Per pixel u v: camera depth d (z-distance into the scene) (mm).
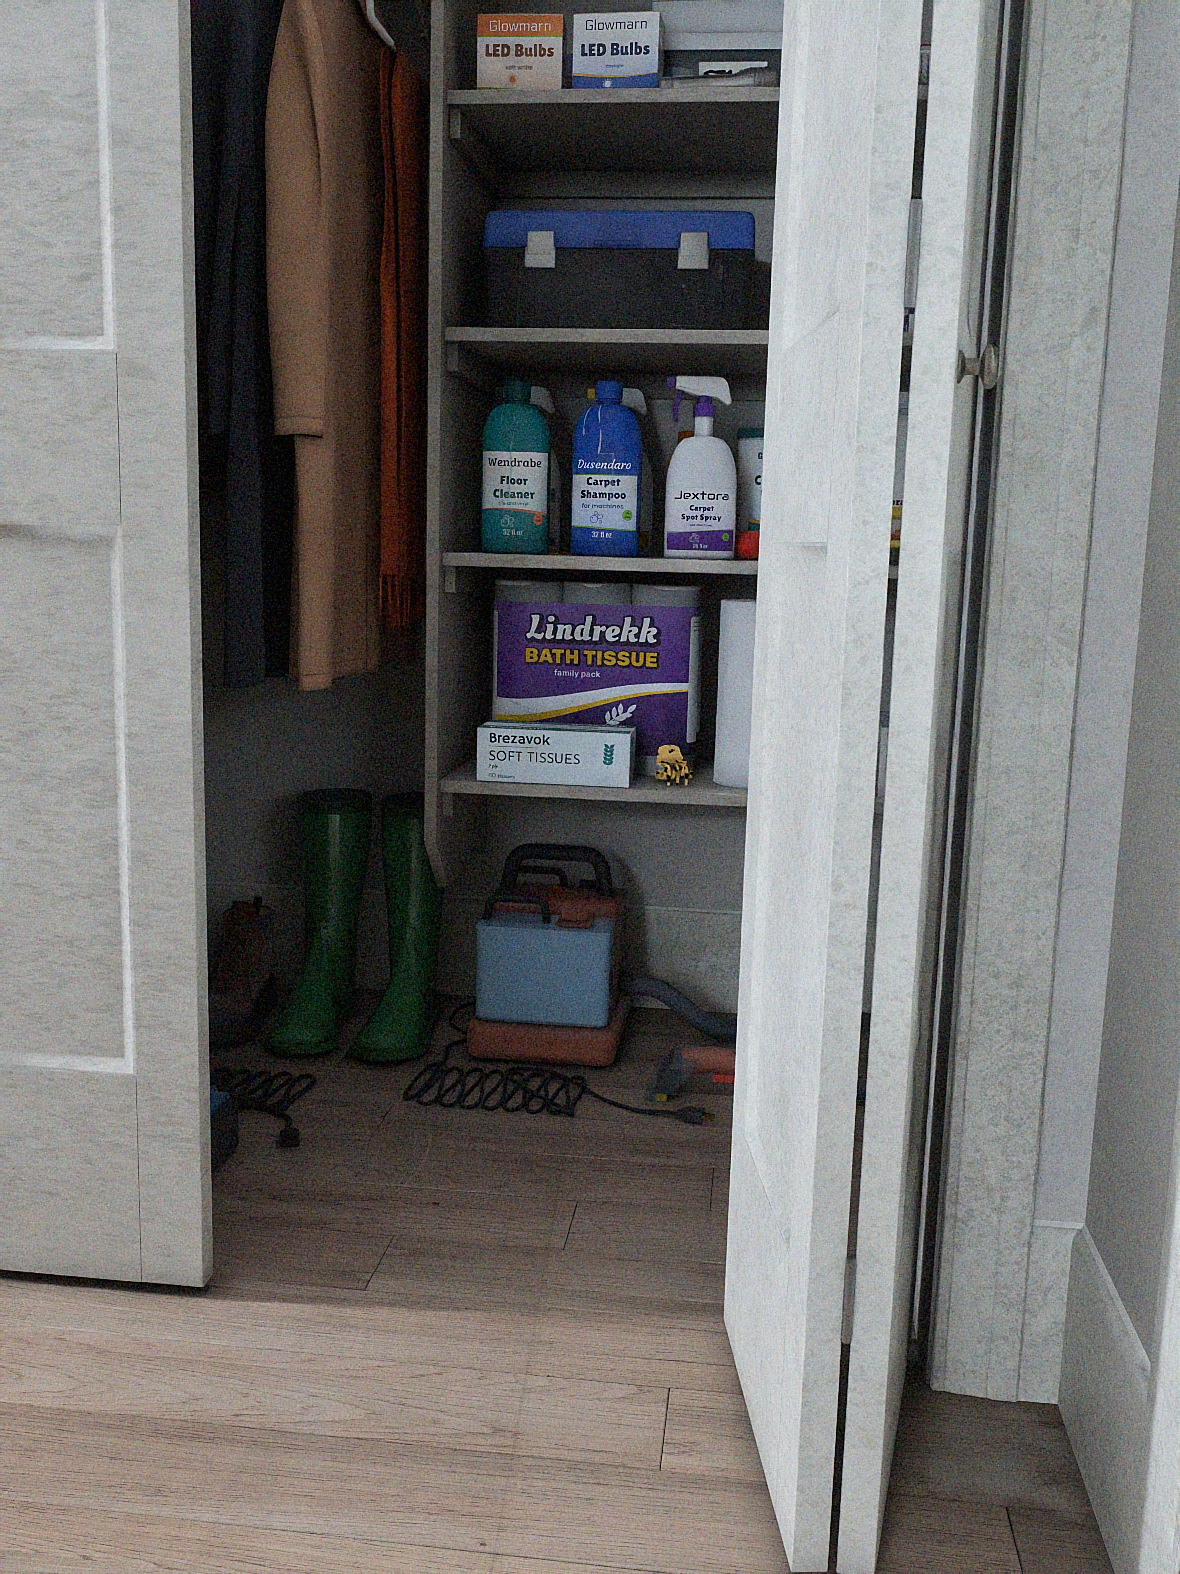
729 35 2065
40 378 1392
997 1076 1343
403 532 2102
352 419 2113
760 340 1984
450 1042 2340
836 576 1032
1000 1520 1219
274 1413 1340
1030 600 1270
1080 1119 1354
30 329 1394
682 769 2139
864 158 971
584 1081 2169
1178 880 1121
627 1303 1550
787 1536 1145
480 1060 2261
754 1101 1373
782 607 1284
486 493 2138
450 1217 1737
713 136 2106
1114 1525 1166
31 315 1392
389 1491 1234
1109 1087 1302
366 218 2088
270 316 1860
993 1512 1229
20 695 1457
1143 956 1210
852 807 1028
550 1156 1916
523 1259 1639
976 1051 1344
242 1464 1264
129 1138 1513
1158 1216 1132
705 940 2509
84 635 1438
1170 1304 1042
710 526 2096
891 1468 1284
